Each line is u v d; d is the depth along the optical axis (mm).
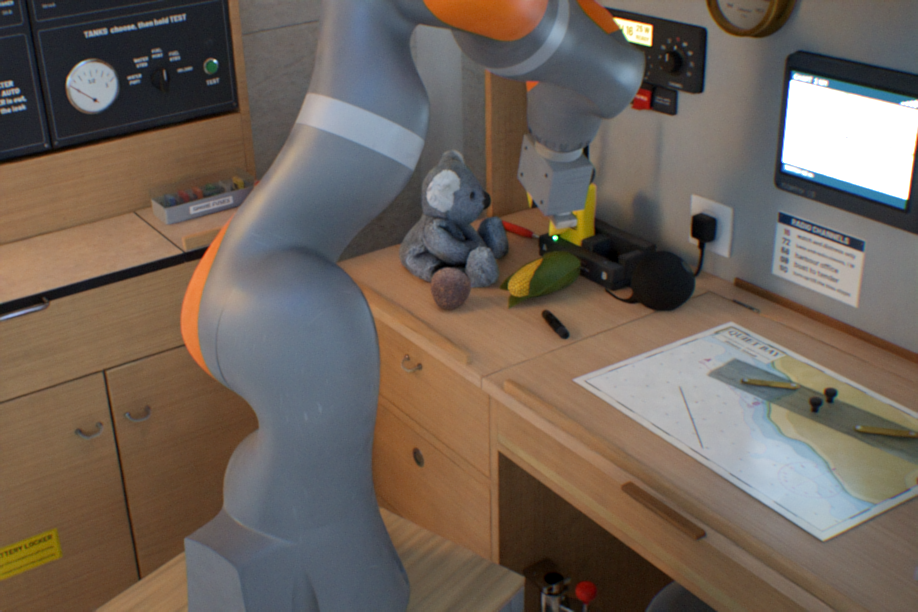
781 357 1575
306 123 1169
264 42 2328
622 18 1835
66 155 1899
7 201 1874
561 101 1506
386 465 1980
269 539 1224
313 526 1219
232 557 1199
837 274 1619
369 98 1144
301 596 1247
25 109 1838
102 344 1801
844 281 1612
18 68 1811
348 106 1145
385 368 1885
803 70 1558
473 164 2574
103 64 1880
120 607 1363
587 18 1387
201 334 1181
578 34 1372
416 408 1827
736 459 1364
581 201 1638
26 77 1822
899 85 1439
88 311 1770
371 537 1275
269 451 1179
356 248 2619
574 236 1891
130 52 1897
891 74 1446
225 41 1978
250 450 1223
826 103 1539
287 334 1113
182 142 1999
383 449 1974
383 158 1151
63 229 1940
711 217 1779
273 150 2422
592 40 1390
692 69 1735
